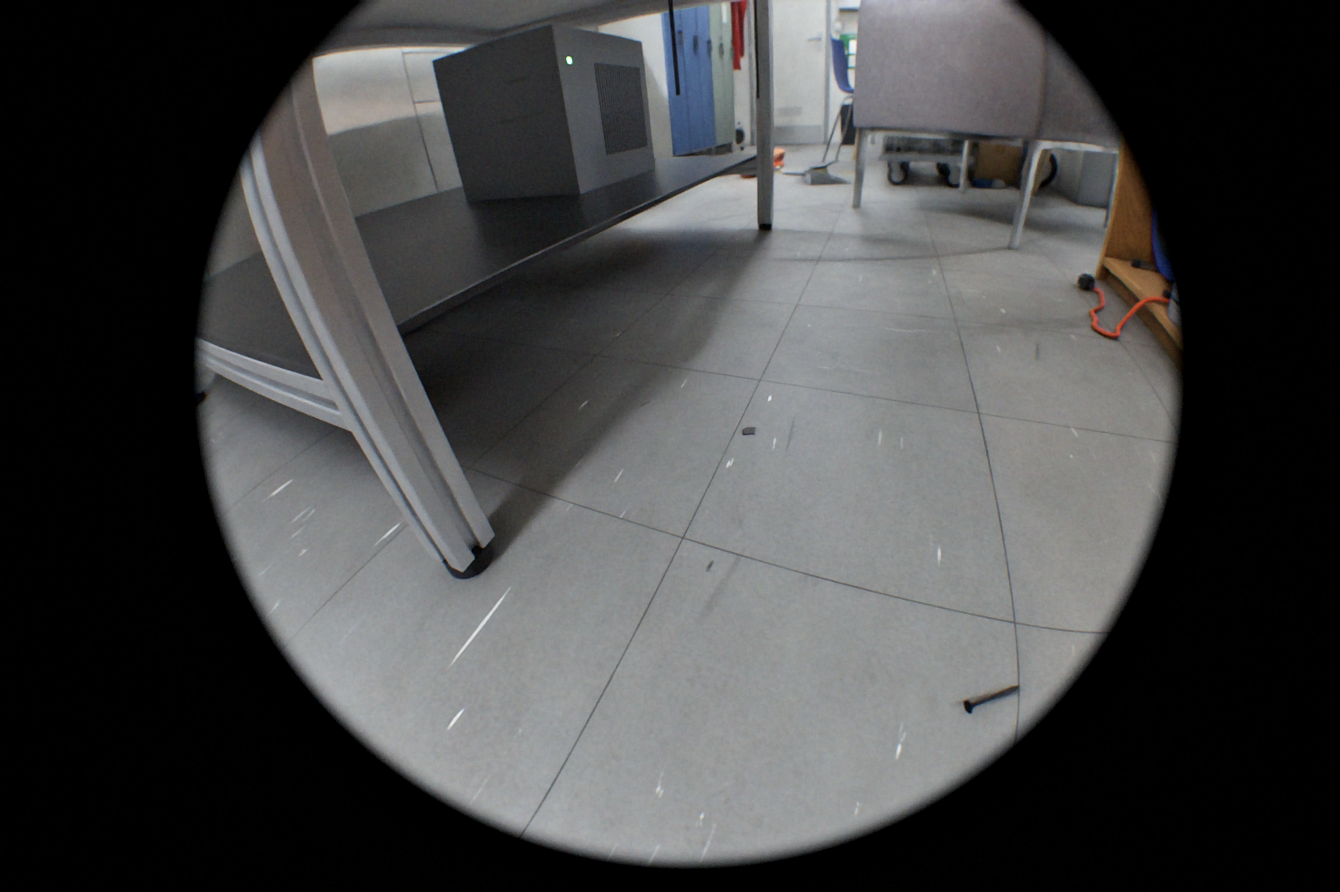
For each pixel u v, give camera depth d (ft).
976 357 2.159
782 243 4.190
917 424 1.758
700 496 1.529
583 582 1.270
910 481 1.500
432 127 4.530
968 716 0.850
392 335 0.955
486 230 2.085
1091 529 1.216
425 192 4.622
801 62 13.730
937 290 2.940
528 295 3.493
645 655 1.072
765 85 3.937
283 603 1.189
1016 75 2.999
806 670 1.005
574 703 0.974
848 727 0.881
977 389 1.924
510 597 1.235
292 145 0.700
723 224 5.069
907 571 1.205
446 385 2.347
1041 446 1.567
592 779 0.827
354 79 3.588
